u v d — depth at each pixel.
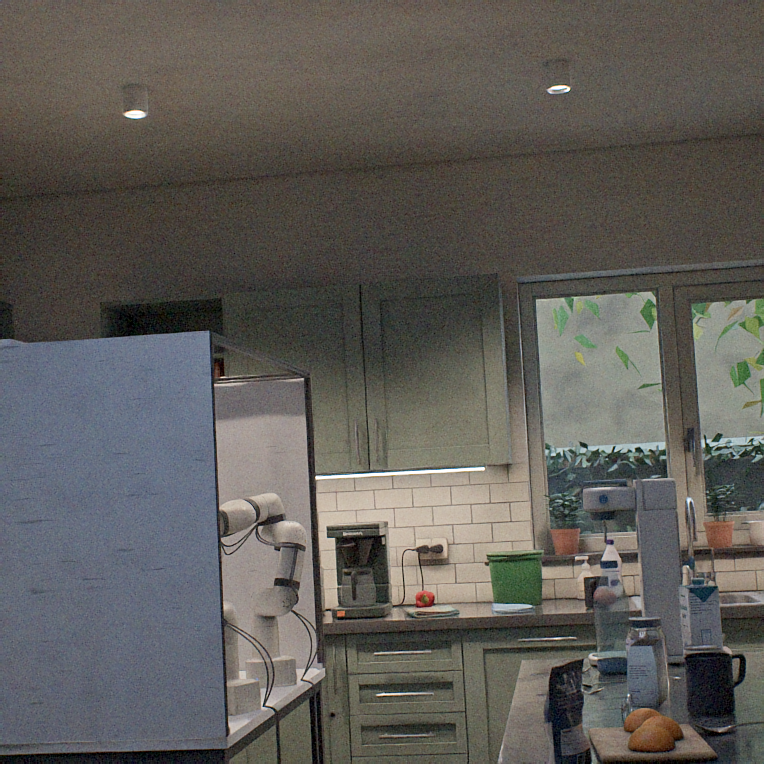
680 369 5.492
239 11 3.704
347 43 4.012
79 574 3.194
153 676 3.148
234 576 4.363
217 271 5.592
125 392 3.213
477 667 4.731
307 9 3.716
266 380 4.373
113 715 3.154
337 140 5.096
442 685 4.750
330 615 5.091
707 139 5.366
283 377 4.362
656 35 4.089
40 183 5.519
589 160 5.422
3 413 3.252
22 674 3.193
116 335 5.420
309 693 4.083
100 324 5.642
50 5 3.589
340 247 5.530
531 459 5.522
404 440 5.107
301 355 5.186
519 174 5.455
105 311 5.306
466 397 5.089
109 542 3.189
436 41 4.036
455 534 5.367
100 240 5.671
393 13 3.782
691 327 5.518
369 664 4.782
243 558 4.363
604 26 3.984
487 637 4.734
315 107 4.651
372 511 5.418
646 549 3.265
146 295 5.625
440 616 4.812
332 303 5.180
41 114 4.565
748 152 5.340
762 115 5.065
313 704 4.239
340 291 5.178
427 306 5.136
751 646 4.621
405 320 5.143
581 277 5.525
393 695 4.718
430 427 5.098
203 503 3.161
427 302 5.137
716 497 5.308
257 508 3.950
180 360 3.200
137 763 3.154
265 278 5.562
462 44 4.076
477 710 4.719
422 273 5.476
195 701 3.130
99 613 3.176
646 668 2.663
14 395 3.252
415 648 4.773
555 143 5.314
